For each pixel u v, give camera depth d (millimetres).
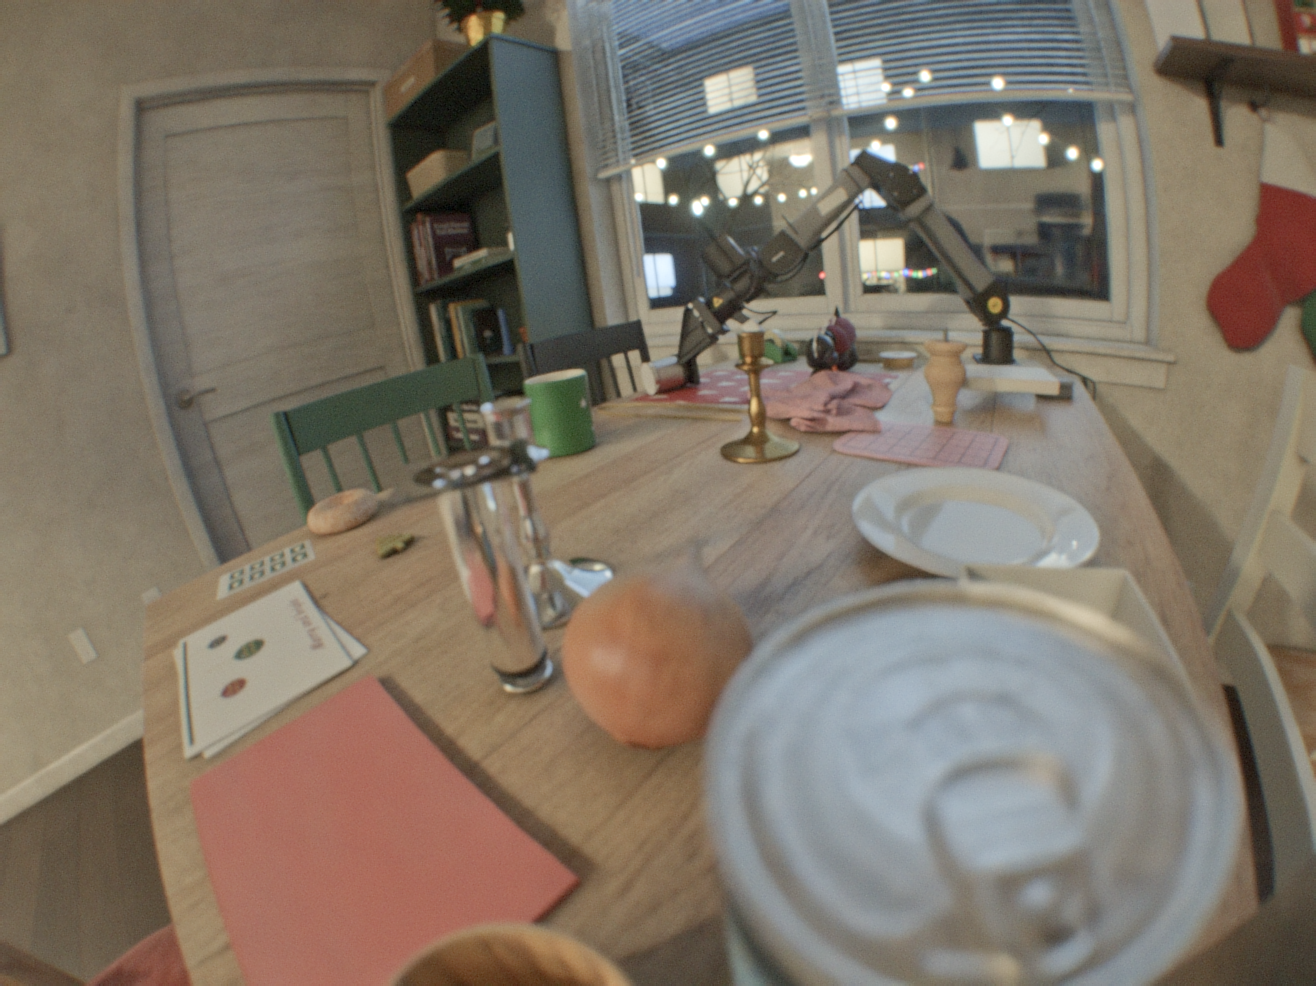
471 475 199
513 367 1903
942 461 452
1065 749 59
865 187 727
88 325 808
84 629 858
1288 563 228
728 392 867
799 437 582
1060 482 379
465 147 1619
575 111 1321
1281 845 122
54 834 505
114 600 961
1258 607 680
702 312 852
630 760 196
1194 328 658
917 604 100
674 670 164
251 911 108
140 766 869
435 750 199
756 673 89
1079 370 847
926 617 96
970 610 95
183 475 1155
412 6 1367
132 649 1006
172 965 143
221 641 288
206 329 1198
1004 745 64
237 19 845
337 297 1572
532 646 230
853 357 923
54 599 769
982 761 61
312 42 1120
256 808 157
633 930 126
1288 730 168
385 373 1790
